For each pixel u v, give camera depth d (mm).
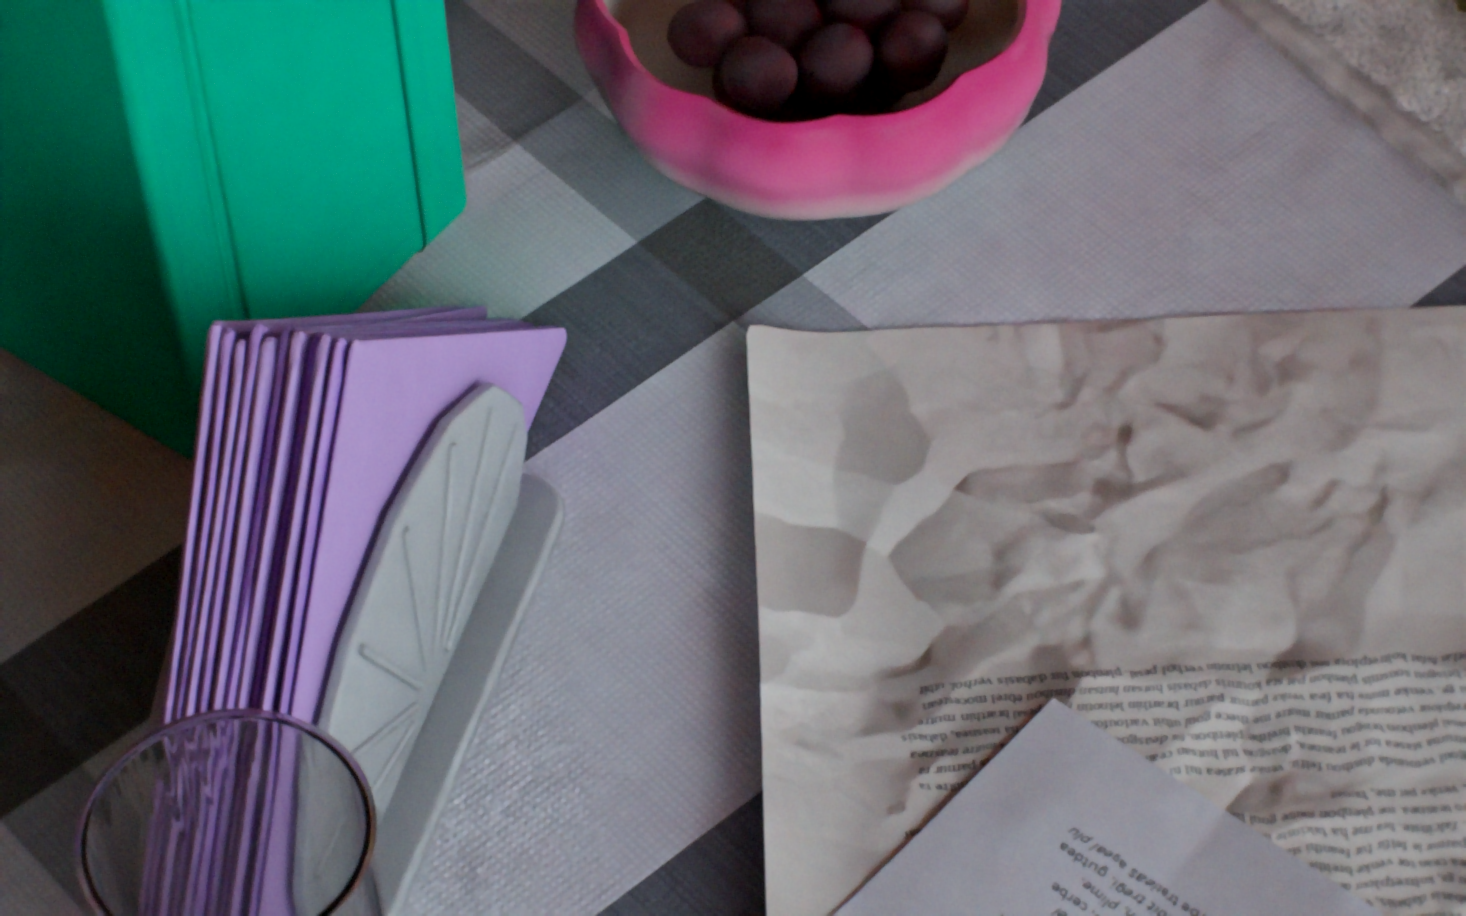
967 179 1087
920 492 1014
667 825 951
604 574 1002
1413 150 1082
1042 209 1079
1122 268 1063
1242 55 1115
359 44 1000
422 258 1076
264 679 883
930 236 1074
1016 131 1099
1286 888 926
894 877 932
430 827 948
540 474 1024
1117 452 1019
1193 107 1102
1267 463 1012
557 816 954
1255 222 1072
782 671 971
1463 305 1050
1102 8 1129
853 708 969
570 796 958
